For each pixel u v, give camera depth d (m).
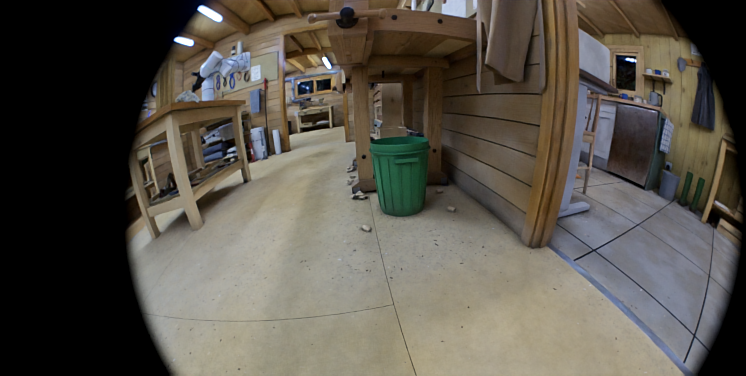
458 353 0.437
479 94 0.991
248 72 2.112
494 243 0.843
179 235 0.739
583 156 2.402
